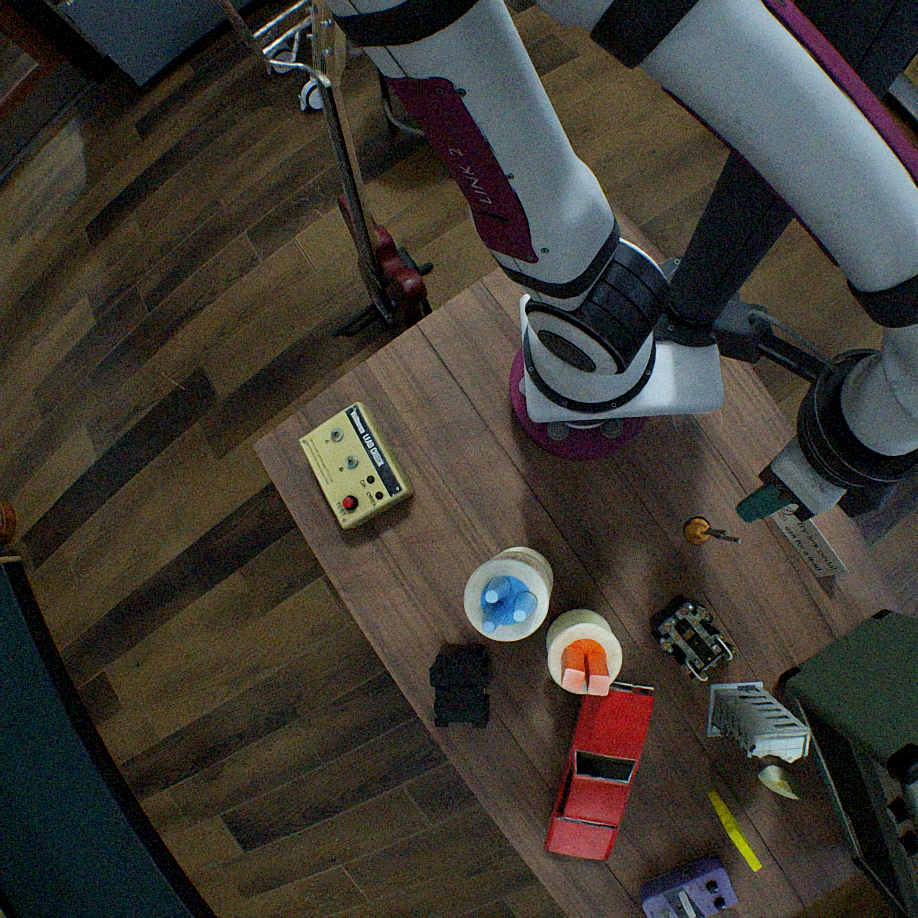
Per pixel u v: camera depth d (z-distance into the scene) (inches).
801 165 4.55
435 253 59.26
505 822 24.24
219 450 61.95
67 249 70.86
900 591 47.17
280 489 27.75
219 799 58.46
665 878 21.98
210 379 63.06
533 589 18.93
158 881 54.47
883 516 48.27
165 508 62.77
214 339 63.50
